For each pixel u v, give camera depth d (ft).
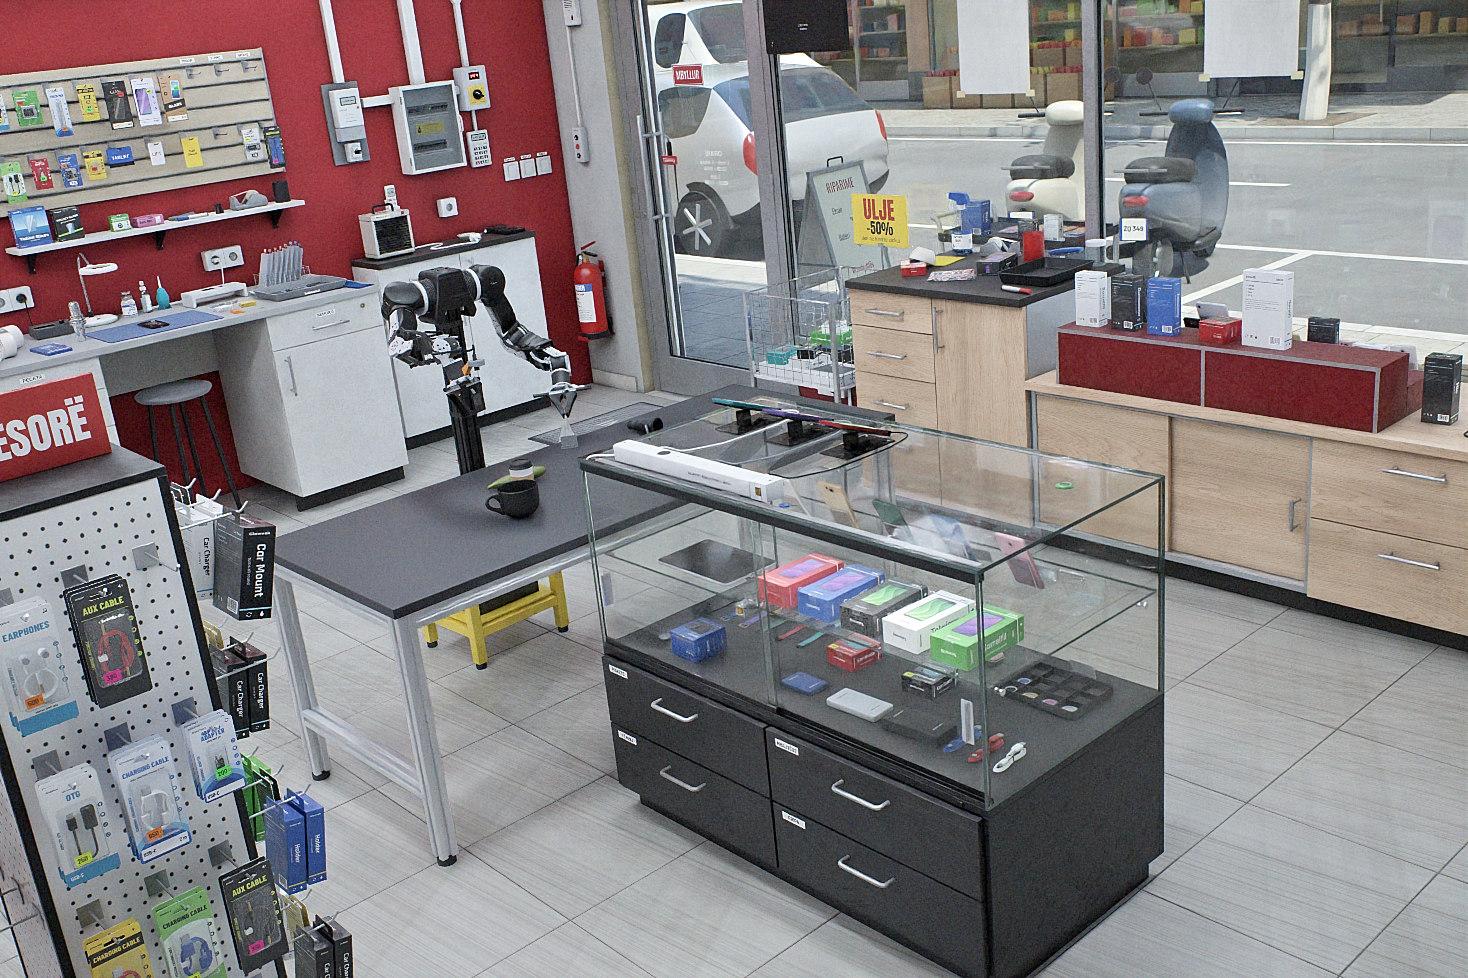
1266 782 11.622
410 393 22.517
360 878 11.548
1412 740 12.010
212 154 20.503
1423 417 13.364
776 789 10.380
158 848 6.524
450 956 10.478
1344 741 12.100
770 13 20.069
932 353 16.899
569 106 24.036
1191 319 15.805
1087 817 9.698
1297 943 9.736
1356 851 10.643
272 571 6.991
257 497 21.329
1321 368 13.409
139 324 19.004
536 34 23.784
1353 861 10.532
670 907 10.788
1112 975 9.609
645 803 12.159
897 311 17.115
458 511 12.754
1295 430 13.680
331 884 11.505
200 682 6.830
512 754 13.237
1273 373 13.784
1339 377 13.305
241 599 6.910
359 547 12.116
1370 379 13.091
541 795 12.497
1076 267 16.343
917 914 9.599
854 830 9.840
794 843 10.411
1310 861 10.581
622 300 24.525
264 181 21.150
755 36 20.695
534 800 12.429
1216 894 10.320
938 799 9.180
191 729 6.557
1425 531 13.092
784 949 10.195
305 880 7.461
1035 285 16.182
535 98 23.997
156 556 6.569
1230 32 15.531
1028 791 9.147
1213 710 12.788
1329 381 13.389
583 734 13.470
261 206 20.802
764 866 11.103
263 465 20.986
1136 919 10.140
